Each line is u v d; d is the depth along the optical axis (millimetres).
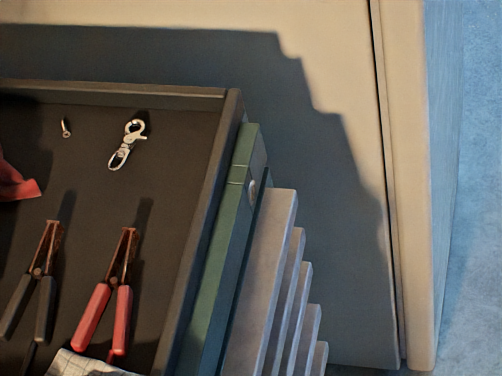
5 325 980
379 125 1340
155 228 1041
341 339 1844
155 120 1122
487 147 2211
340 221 1530
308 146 1395
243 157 1081
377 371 1954
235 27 1230
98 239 1044
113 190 1076
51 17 1277
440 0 1373
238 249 1057
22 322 1001
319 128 1358
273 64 1272
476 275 2039
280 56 1257
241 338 1049
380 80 1275
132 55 1309
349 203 1487
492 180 2161
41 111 1156
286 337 1211
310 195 1490
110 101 1137
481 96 2292
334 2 1163
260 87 1313
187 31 1252
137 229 1044
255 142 1092
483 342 1953
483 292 2015
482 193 2146
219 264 1010
